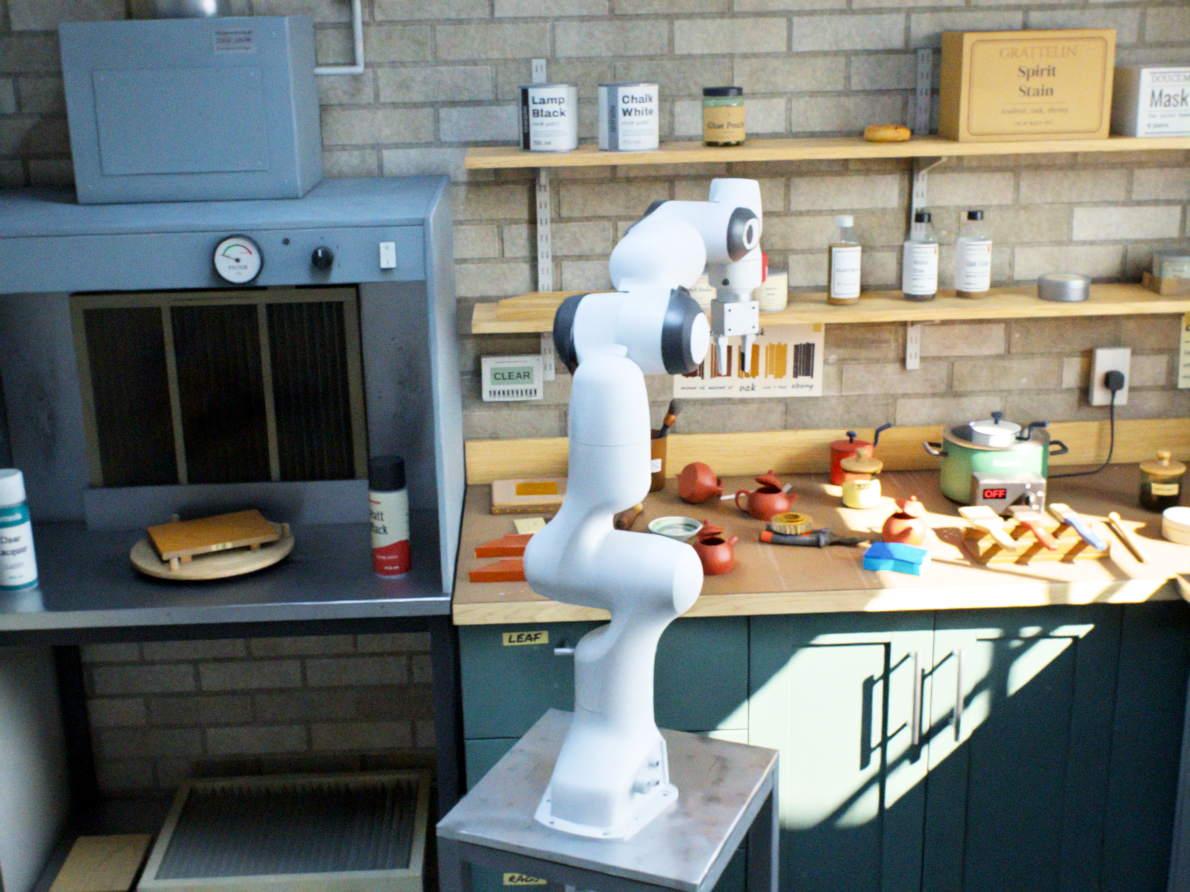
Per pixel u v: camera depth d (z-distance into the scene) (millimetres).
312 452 2800
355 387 2734
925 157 2805
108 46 2445
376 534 2500
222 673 3123
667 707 2513
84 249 2268
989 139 2676
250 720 3156
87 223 2290
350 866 2779
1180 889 2539
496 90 2807
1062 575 2452
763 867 2263
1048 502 2807
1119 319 2968
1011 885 2640
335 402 2763
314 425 2759
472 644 2470
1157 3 2799
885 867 2613
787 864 2614
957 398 3004
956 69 2682
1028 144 2661
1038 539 2504
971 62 2639
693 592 1987
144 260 2276
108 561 2628
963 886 2637
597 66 2800
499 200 2865
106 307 2679
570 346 2008
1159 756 2568
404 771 3090
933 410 3009
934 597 2428
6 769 2770
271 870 2769
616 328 1982
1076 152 2873
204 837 2876
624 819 2032
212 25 2441
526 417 2988
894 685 2515
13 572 2482
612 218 2881
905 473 3000
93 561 2630
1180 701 2539
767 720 2526
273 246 2276
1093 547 2470
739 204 2334
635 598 1983
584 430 1948
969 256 2793
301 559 2613
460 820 2061
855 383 2989
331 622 2468
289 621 2465
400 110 2812
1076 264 2934
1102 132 2672
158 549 2540
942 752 2553
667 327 1958
